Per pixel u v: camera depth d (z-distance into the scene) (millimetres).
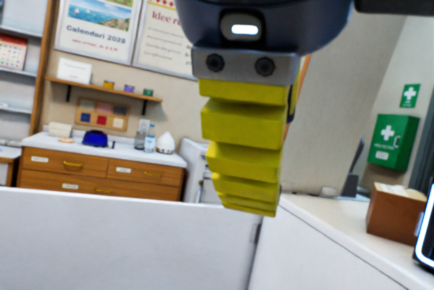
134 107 2409
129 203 914
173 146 2310
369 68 1013
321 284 746
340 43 959
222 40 75
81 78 2177
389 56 1019
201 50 74
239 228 1056
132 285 955
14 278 836
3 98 2121
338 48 962
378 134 2609
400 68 2664
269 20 67
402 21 990
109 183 1931
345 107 1037
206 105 88
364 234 751
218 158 96
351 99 1033
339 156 1095
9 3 2053
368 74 1020
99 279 917
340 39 954
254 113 83
